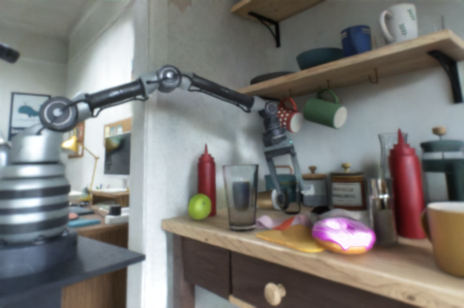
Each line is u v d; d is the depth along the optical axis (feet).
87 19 11.909
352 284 1.469
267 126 2.902
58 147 2.172
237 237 2.106
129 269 3.002
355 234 1.659
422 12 2.912
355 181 2.947
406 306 1.364
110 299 4.577
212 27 3.819
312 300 1.716
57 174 2.087
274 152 2.896
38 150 2.043
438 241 1.374
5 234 1.848
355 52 2.708
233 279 2.205
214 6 3.896
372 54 2.486
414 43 2.255
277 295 1.789
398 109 2.998
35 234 1.909
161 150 3.049
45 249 1.872
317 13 3.816
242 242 2.050
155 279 2.815
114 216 4.858
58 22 12.702
